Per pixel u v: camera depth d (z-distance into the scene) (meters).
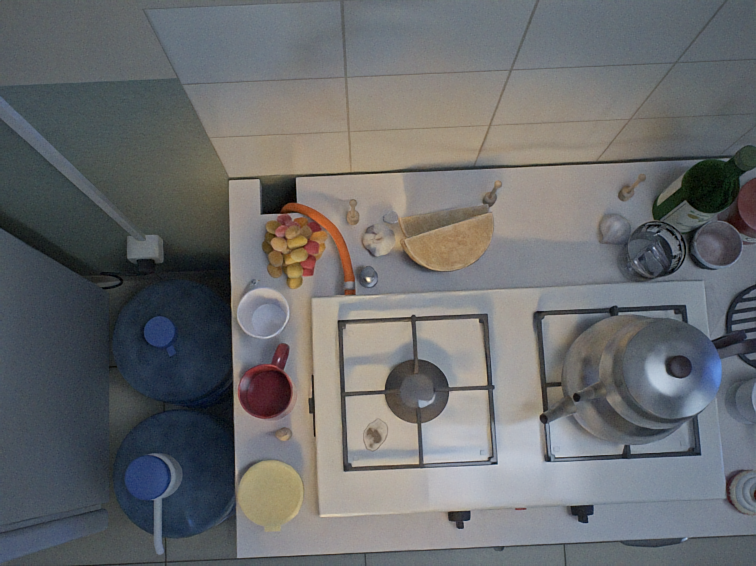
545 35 1.047
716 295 1.499
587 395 1.148
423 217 1.433
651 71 1.165
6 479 1.618
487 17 0.996
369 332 1.421
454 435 1.396
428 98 1.222
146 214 1.745
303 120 1.283
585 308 1.426
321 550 1.437
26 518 1.705
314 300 1.429
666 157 1.533
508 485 1.384
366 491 1.383
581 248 1.513
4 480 1.608
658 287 1.431
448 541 1.439
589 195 1.527
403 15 0.983
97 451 2.173
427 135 1.369
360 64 1.104
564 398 1.304
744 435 1.463
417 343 1.418
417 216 1.433
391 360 1.414
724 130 1.408
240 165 1.472
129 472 1.702
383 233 1.476
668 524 1.442
